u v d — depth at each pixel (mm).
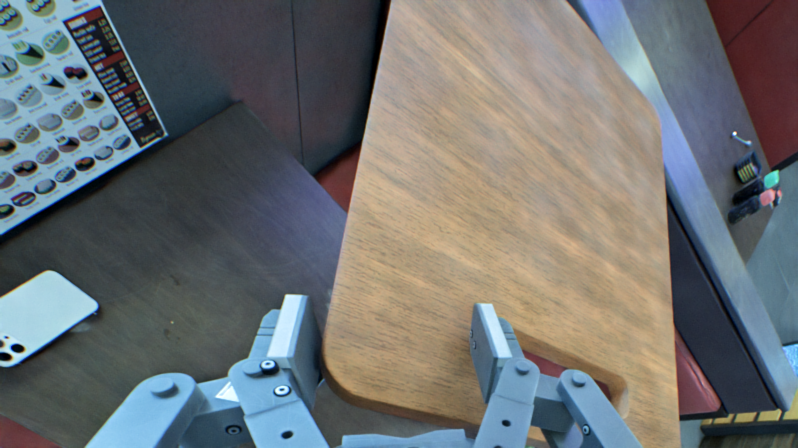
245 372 82
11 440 644
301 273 635
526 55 197
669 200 692
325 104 786
